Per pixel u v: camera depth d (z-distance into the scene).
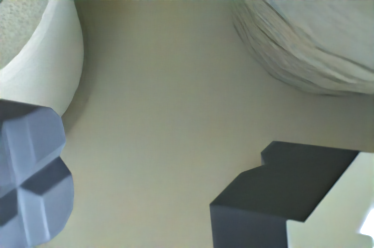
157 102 0.250
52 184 0.113
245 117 0.250
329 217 0.077
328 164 0.087
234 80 0.252
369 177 0.083
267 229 0.080
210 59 0.253
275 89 0.252
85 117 0.248
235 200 0.082
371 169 0.084
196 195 0.245
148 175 0.246
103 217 0.243
